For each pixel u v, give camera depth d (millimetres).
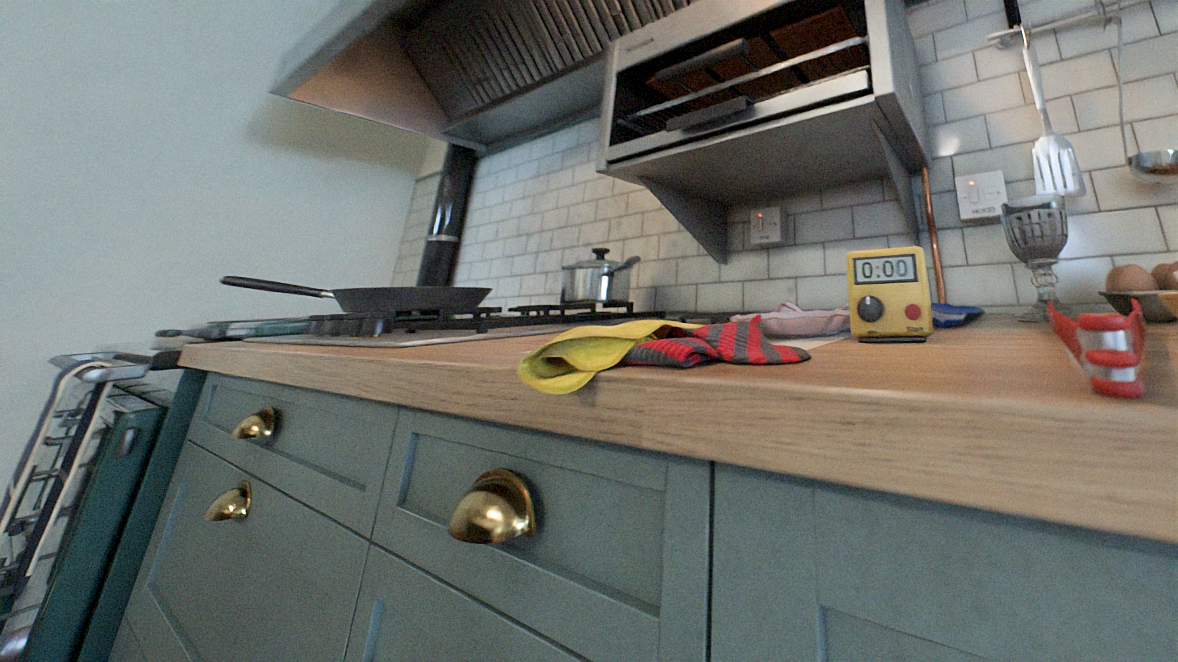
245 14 1587
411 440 402
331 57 1051
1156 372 180
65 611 661
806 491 210
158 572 683
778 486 218
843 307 604
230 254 1473
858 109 531
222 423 710
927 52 869
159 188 1364
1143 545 149
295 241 1617
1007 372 194
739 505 225
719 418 200
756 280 936
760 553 214
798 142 635
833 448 171
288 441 557
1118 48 652
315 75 1291
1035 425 141
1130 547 151
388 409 433
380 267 1832
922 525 183
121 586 700
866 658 188
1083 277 649
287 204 1613
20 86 1186
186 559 635
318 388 436
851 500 199
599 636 248
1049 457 137
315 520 452
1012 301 687
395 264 1877
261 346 631
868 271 356
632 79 805
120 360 919
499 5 1258
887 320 341
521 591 286
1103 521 127
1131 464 128
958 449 150
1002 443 144
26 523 792
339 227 1734
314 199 1680
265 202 1563
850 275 362
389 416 429
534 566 286
